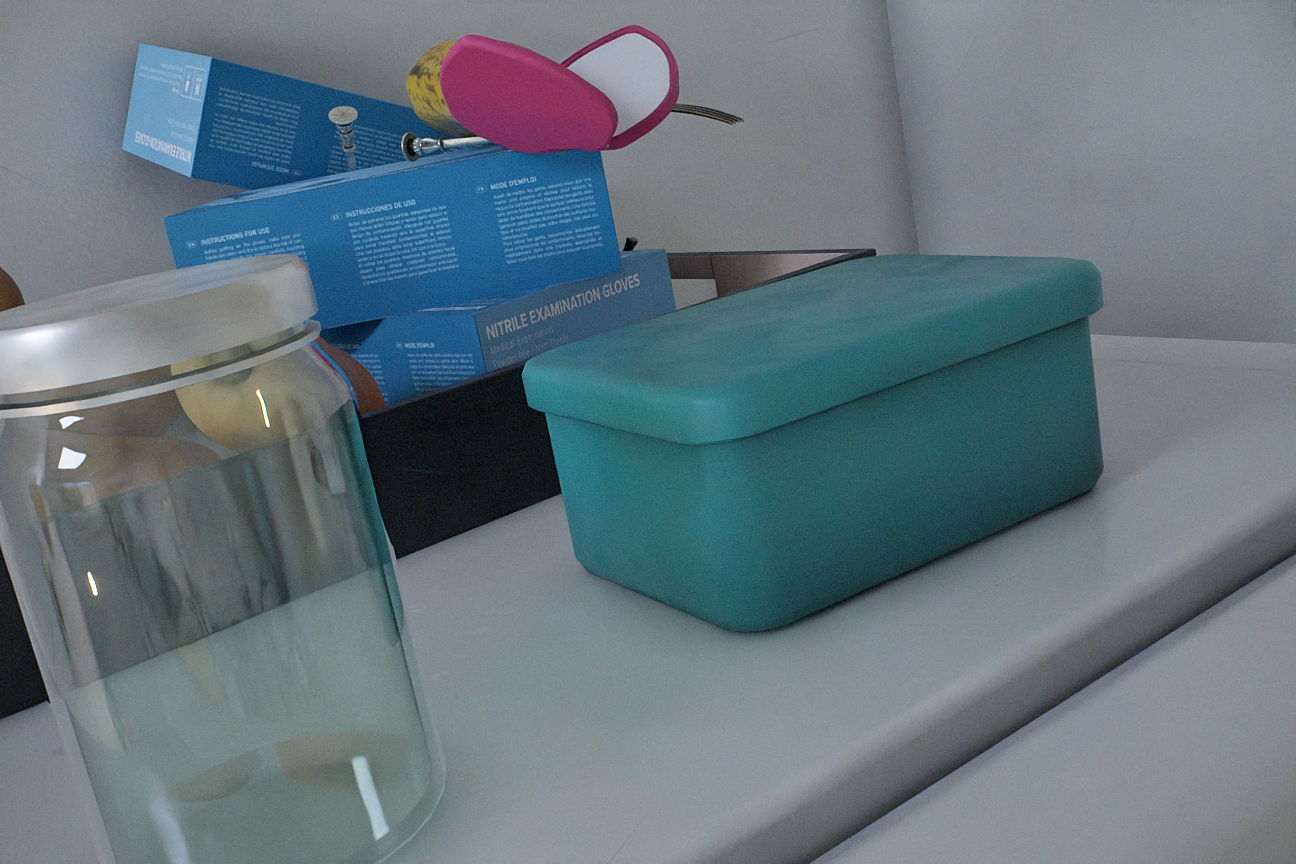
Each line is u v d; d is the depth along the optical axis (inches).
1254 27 33.67
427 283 22.85
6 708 15.91
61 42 28.77
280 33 31.44
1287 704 11.45
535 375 15.92
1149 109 36.51
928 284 16.17
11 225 28.58
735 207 39.70
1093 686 13.27
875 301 15.79
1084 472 16.11
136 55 29.67
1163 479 16.41
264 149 26.74
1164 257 37.47
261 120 26.55
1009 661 12.79
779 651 13.80
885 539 14.65
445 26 33.81
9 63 28.24
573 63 22.96
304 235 22.57
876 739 11.86
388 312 22.95
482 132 21.54
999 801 10.80
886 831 10.79
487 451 19.56
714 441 13.38
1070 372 15.77
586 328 23.38
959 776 12.17
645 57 22.20
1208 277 36.63
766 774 11.54
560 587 16.67
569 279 22.92
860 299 16.06
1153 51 35.92
